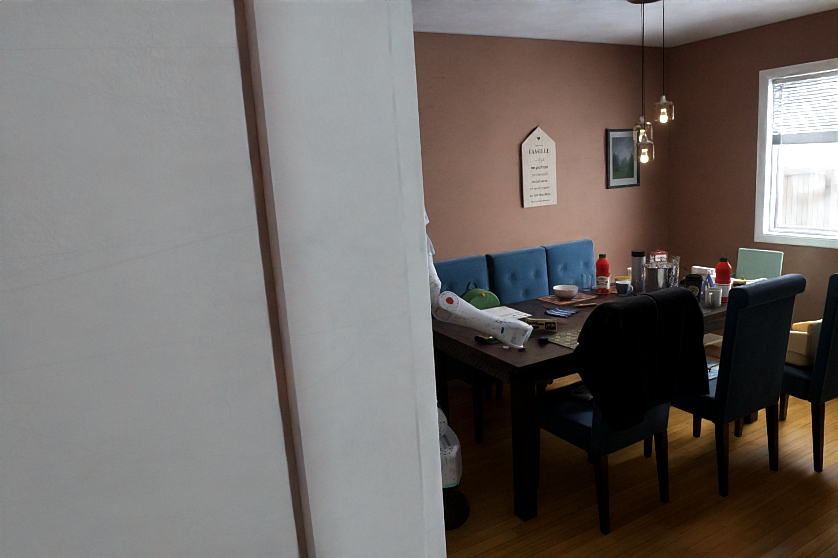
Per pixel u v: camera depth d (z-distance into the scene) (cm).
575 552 229.7
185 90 20.4
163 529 22.2
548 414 258.5
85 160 19.3
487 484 284.8
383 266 23.5
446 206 383.0
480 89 382.6
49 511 20.2
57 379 19.8
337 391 23.0
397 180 23.4
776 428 272.6
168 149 20.5
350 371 23.3
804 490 257.4
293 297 21.6
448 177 380.6
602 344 215.2
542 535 242.1
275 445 23.9
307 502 23.6
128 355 20.8
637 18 353.4
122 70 19.4
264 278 22.7
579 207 437.7
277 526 24.5
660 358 228.1
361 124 22.2
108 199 19.8
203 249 21.5
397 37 22.8
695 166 455.3
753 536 229.6
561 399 264.0
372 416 24.2
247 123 21.6
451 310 212.0
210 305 21.9
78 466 20.5
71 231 19.4
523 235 416.4
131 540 21.7
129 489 21.4
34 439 19.7
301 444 22.9
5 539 19.6
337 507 23.7
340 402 23.1
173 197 20.8
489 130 390.4
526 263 376.6
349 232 22.5
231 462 23.1
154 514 22.0
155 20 19.6
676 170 471.7
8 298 18.8
